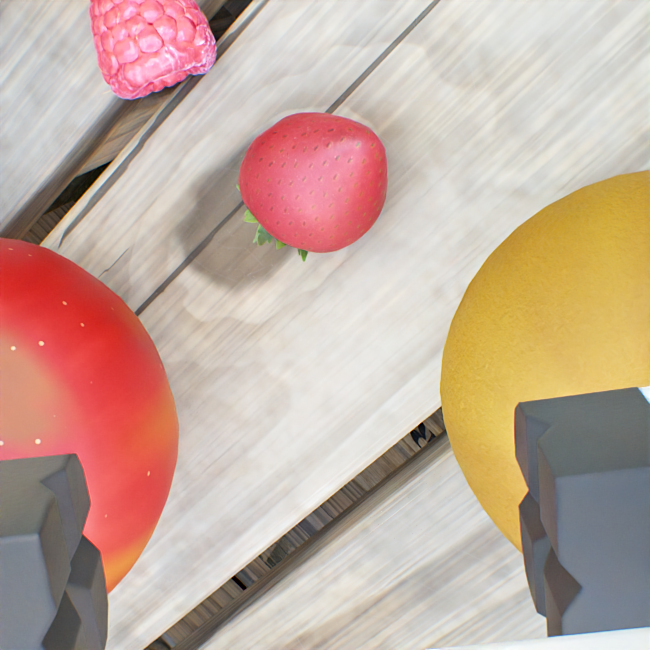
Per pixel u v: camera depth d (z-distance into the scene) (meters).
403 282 0.220
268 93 0.216
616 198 0.163
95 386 0.196
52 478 0.095
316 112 0.199
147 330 0.240
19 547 0.086
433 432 1.025
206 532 0.252
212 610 0.688
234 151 0.221
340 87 0.211
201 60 0.206
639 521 0.086
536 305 0.161
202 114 0.221
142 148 0.227
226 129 0.221
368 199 0.196
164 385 0.216
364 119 0.212
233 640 0.260
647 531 0.086
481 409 0.169
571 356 0.157
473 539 0.234
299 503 0.243
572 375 0.158
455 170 0.210
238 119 0.219
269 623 0.256
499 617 0.238
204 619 0.679
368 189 0.194
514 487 0.170
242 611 0.260
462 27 0.201
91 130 0.233
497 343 0.166
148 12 0.200
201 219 0.228
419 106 0.208
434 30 0.203
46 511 0.089
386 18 0.205
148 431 0.205
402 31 0.205
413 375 0.226
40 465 0.097
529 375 0.162
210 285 0.232
